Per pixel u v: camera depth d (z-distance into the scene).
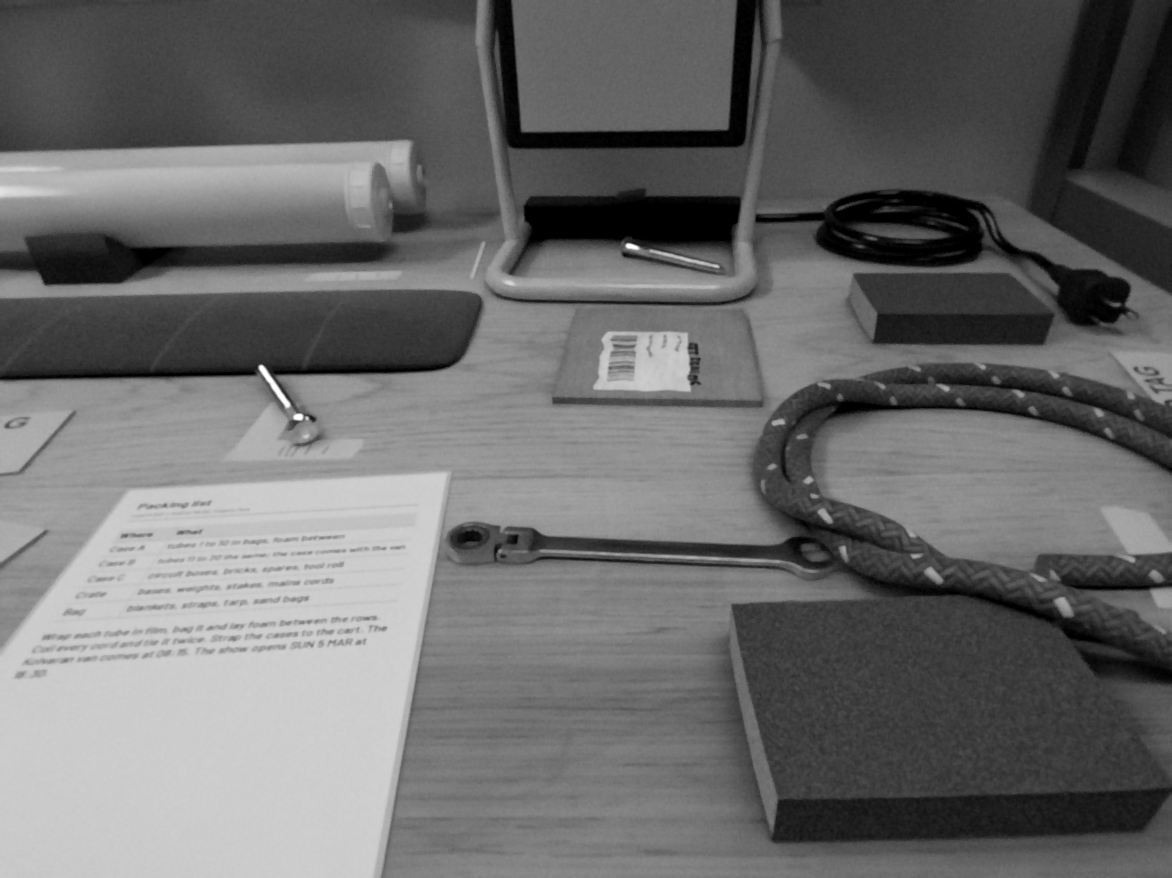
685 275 0.561
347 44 0.688
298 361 0.442
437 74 0.700
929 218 0.663
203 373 0.447
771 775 0.194
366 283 0.567
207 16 0.678
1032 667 0.221
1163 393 0.389
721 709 0.235
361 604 0.278
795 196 0.755
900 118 0.714
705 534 0.307
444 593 0.283
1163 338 0.447
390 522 0.319
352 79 0.704
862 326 0.473
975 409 0.384
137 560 0.303
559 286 0.515
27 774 0.223
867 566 0.271
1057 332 0.458
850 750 0.200
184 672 0.254
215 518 0.325
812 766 0.196
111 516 0.329
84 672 0.255
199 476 0.354
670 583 0.284
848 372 0.423
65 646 0.265
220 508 0.331
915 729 0.205
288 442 0.377
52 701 0.245
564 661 0.253
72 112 0.723
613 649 0.257
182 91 0.711
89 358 0.450
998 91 0.701
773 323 0.483
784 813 0.192
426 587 0.285
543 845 0.201
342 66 0.698
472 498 0.333
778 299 0.516
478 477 0.347
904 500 0.322
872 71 0.693
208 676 0.252
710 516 0.317
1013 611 0.240
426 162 0.742
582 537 0.301
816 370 0.426
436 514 0.323
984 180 0.744
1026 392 0.375
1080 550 0.292
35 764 0.225
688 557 0.290
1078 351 0.436
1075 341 0.447
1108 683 0.239
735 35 0.489
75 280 0.582
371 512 0.326
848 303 0.506
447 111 0.717
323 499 0.335
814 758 0.198
